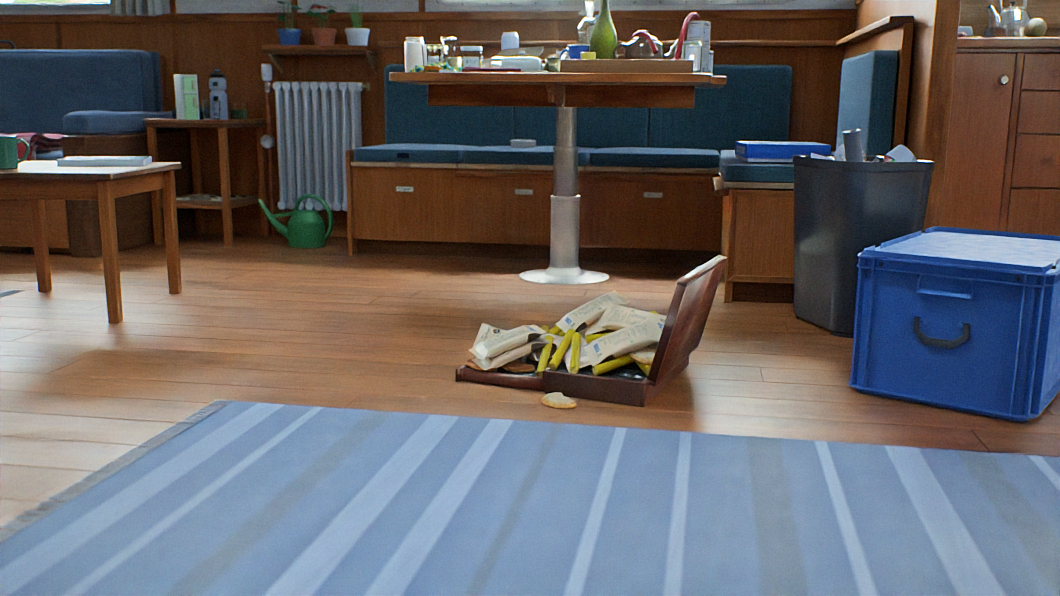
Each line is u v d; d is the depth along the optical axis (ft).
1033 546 4.685
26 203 13.152
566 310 10.058
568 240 11.754
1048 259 6.941
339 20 14.754
